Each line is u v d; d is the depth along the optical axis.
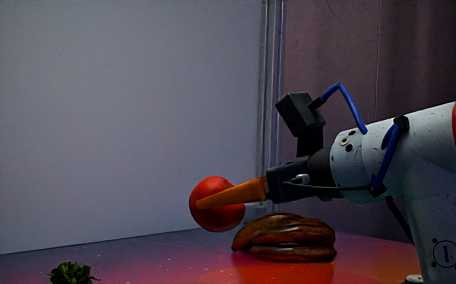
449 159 1.044
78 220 2.090
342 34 2.707
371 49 2.796
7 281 1.743
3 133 1.946
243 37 2.395
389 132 1.072
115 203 2.157
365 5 2.764
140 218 2.210
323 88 2.671
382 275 1.898
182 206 2.296
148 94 2.199
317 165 1.134
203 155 2.331
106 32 2.104
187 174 2.300
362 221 2.828
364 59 2.779
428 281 1.071
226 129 2.378
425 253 1.067
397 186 1.086
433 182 1.053
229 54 2.366
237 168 2.415
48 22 2.000
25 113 1.978
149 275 1.830
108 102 2.122
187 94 2.281
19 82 1.963
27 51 1.970
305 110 1.157
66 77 2.041
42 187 2.020
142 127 2.194
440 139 1.045
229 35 2.361
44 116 2.010
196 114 2.305
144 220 2.219
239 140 2.412
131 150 2.177
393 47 2.863
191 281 1.794
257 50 2.432
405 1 2.885
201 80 2.308
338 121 2.723
